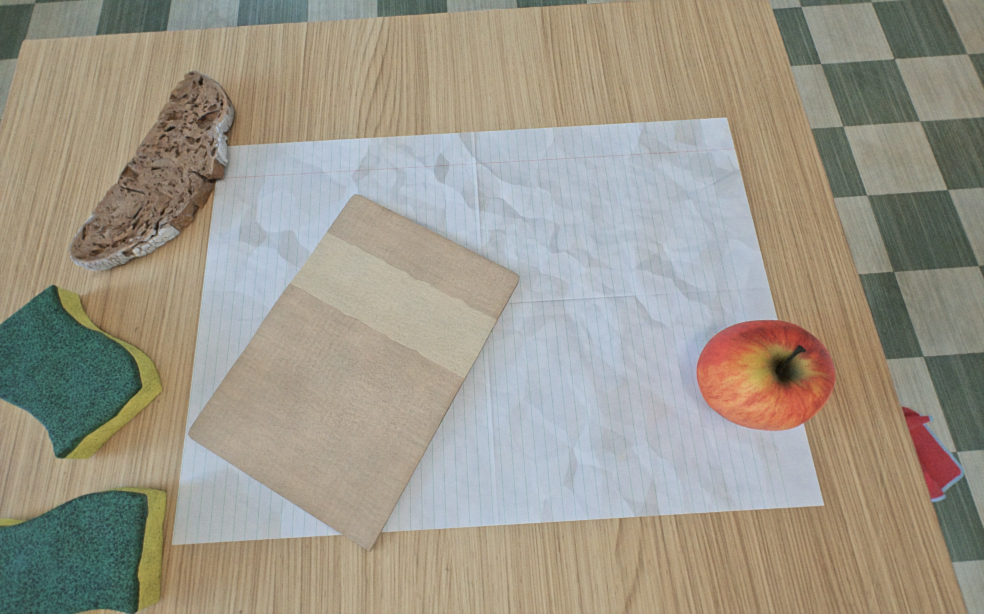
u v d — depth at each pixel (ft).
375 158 1.305
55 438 1.012
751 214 1.241
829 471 1.053
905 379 4.010
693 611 0.977
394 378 1.106
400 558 1.014
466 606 0.985
